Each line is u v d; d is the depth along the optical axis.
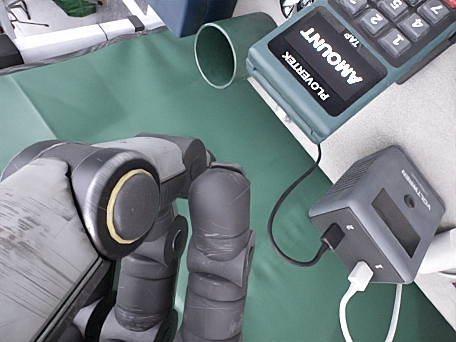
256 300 0.411
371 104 0.281
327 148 0.350
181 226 0.105
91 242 0.055
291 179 0.534
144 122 0.468
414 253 0.226
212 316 0.087
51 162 0.056
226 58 0.350
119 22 0.540
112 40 0.515
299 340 0.406
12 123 0.383
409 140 0.273
